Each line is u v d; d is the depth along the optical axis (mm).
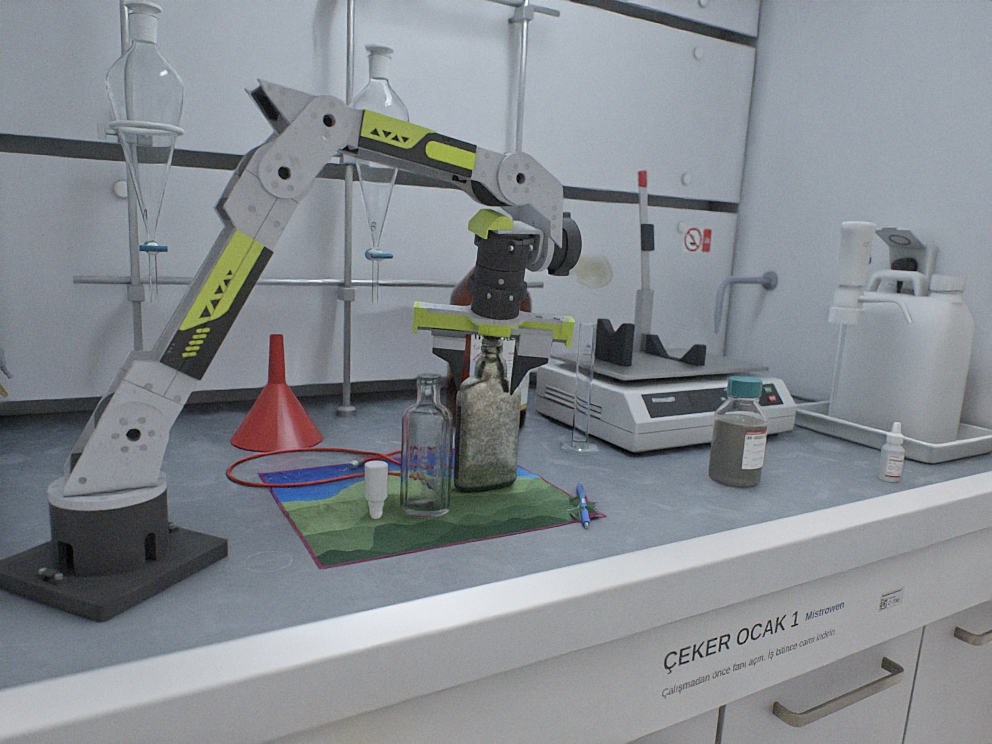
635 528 800
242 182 615
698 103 1556
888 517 838
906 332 1154
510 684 597
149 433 611
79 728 432
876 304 1213
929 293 1312
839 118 1451
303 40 1137
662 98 1506
